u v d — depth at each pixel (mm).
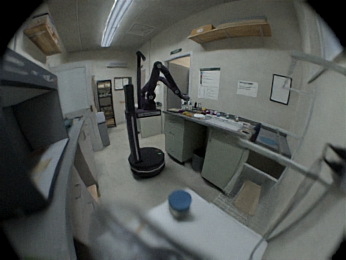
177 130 1641
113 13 831
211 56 1370
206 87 1673
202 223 371
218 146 1160
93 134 1975
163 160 1613
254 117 1233
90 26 992
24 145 325
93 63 2406
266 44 699
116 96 3510
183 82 2834
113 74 3064
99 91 3004
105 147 2329
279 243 191
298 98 675
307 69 358
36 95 313
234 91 1337
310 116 349
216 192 1342
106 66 2758
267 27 472
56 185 276
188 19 1273
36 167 284
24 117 296
